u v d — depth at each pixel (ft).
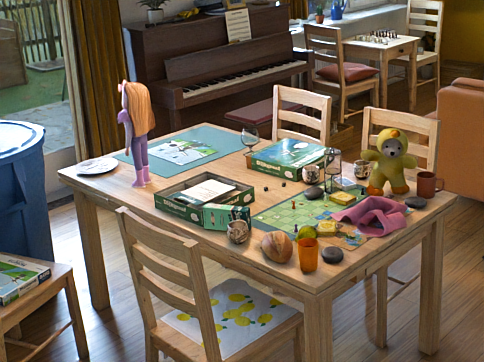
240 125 15.113
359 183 9.413
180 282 6.901
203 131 11.721
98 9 13.637
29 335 10.338
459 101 13.035
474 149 13.111
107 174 9.984
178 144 11.101
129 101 8.950
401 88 23.150
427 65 24.097
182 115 15.510
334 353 9.727
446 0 23.916
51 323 10.620
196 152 10.721
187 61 14.873
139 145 9.254
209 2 15.793
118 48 14.232
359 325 10.349
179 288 11.486
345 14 21.244
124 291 11.444
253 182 9.549
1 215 9.753
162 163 10.325
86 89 13.915
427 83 23.678
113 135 14.593
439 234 9.010
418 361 9.509
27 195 10.337
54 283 9.013
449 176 13.673
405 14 23.603
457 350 9.715
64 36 13.521
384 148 8.742
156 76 14.727
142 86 9.057
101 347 10.008
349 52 19.662
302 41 19.746
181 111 15.463
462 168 13.399
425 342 9.604
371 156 8.805
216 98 16.205
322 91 20.256
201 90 14.766
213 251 7.959
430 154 10.026
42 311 10.943
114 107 14.597
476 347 9.768
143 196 9.194
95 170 10.105
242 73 16.007
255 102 17.259
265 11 16.864
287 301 11.023
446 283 11.405
